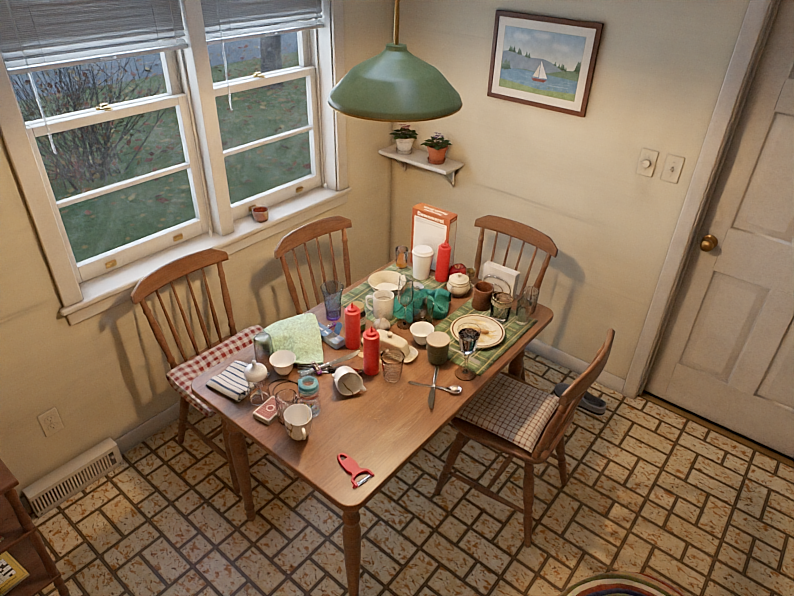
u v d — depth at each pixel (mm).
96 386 2355
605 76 2397
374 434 1736
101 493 2402
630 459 2635
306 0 2511
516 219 2974
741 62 2066
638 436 2755
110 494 2400
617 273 2736
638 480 2537
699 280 2586
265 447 1688
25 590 1907
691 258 2568
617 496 2464
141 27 2011
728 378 2704
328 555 2200
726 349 2643
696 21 2112
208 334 2732
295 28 2516
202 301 2629
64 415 2289
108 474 2483
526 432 2107
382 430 1750
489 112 2815
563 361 3148
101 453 2422
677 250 2495
